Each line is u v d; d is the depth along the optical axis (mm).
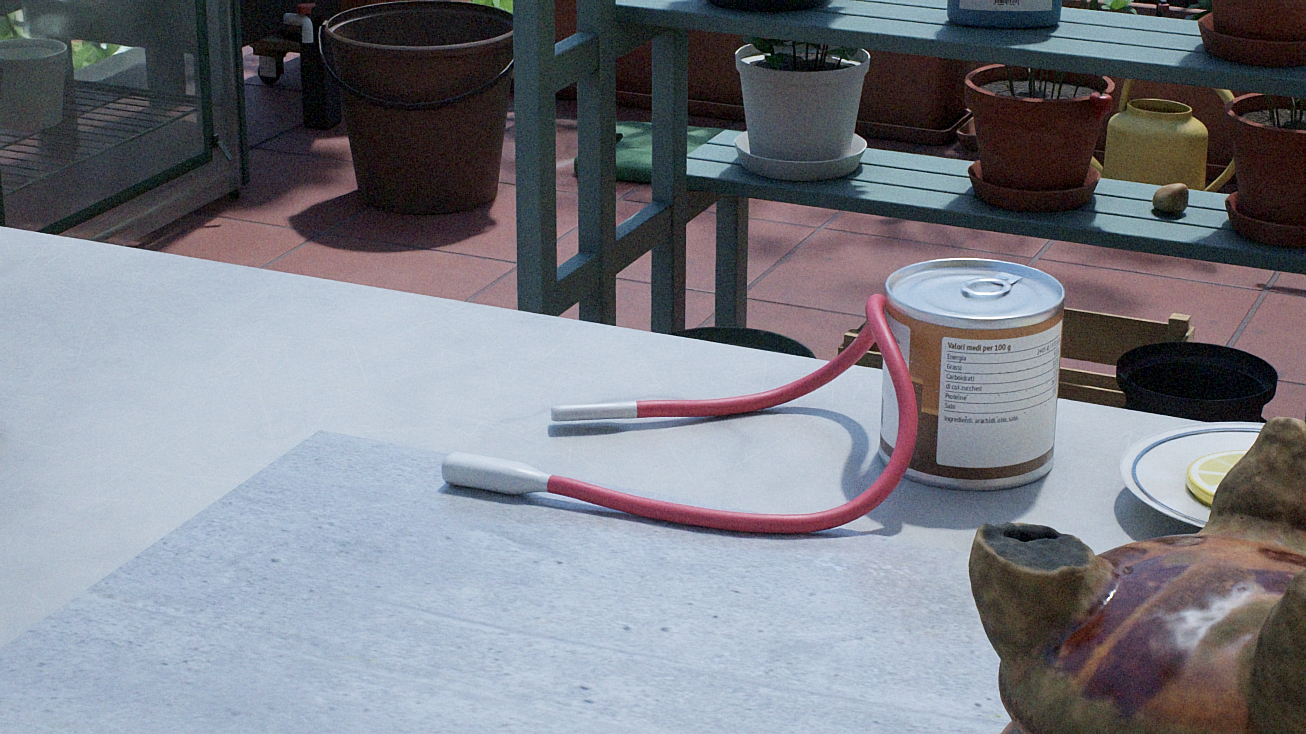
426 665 929
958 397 1065
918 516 1055
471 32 3980
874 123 4221
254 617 963
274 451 1115
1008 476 1079
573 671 925
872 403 1169
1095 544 1030
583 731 884
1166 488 1053
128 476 1090
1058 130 2869
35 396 1173
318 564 1006
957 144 4211
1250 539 835
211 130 3817
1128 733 767
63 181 4005
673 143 2976
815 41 2701
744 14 2740
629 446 1122
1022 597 799
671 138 2974
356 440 1121
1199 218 2893
